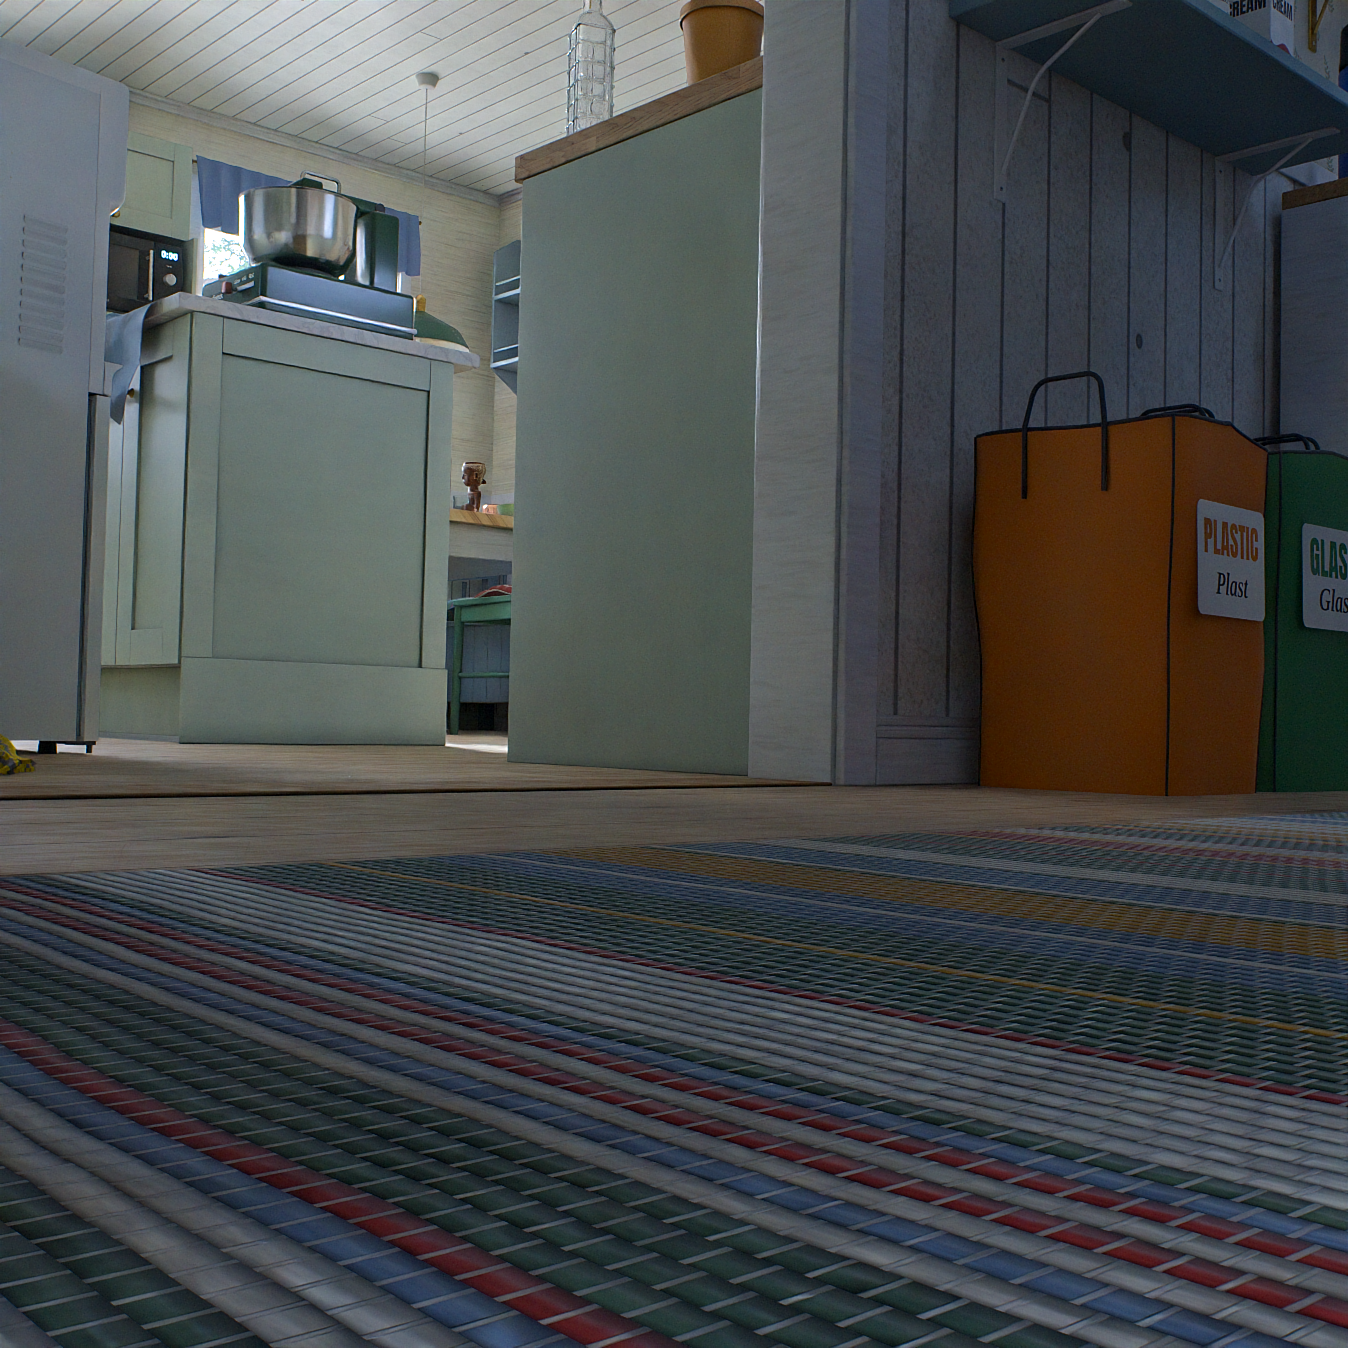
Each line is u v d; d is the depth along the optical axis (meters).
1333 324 2.301
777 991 0.361
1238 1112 0.255
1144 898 0.577
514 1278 0.172
